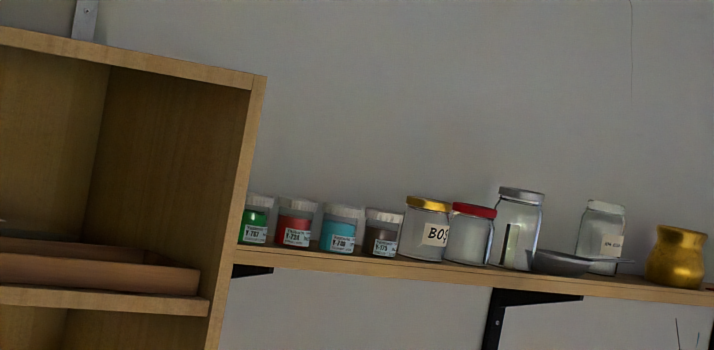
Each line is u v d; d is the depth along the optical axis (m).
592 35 2.364
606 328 2.498
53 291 1.465
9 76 1.729
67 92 1.779
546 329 2.406
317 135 2.054
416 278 1.952
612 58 2.402
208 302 1.583
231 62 1.947
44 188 1.780
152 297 1.538
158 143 1.704
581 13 2.341
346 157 2.092
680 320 2.618
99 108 1.809
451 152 2.215
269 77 1.988
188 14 1.894
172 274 1.568
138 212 1.721
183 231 1.642
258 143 1.994
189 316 1.614
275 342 2.065
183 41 1.896
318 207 2.075
